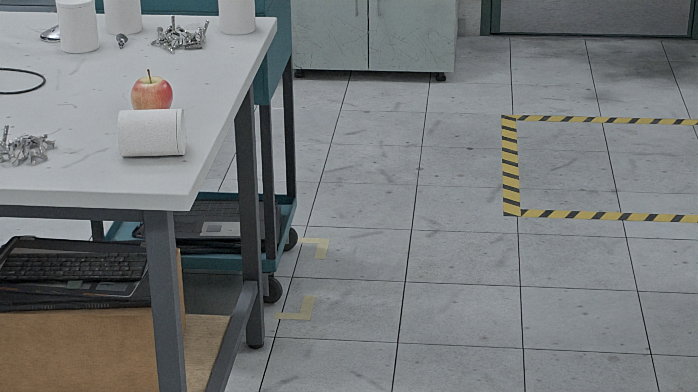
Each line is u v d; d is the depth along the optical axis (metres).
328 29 4.570
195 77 2.407
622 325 3.099
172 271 2.065
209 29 2.671
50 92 2.342
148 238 2.037
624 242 3.493
